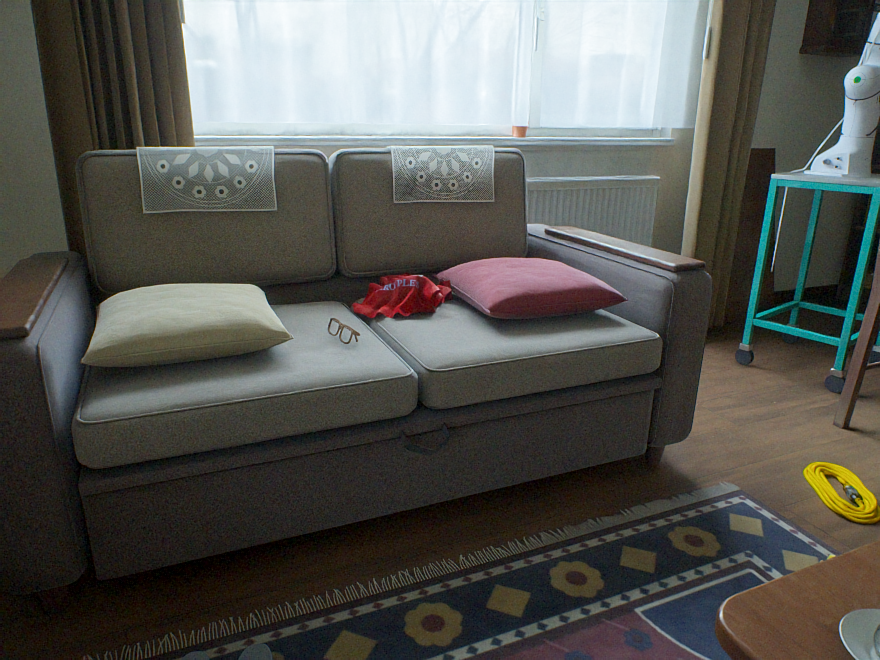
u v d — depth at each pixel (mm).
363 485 1401
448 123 2413
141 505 1213
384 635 1208
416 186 1951
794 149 3238
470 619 1251
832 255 3603
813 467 1803
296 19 2079
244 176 1755
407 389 1337
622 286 1768
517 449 1546
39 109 1926
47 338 1137
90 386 1248
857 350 2021
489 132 2615
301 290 1906
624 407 1649
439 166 1982
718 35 2516
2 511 1109
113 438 1124
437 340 1495
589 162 2769
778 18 2948
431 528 1541
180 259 1723
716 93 2624
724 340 2906
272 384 1253
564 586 1343
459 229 2026
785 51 3023
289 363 1342
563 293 1620
